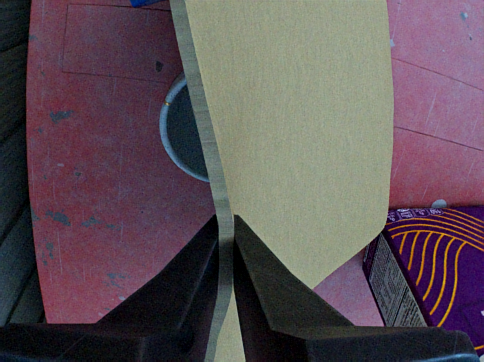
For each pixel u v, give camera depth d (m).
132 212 0.314
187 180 0.301
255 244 0.105
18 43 0.369
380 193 0.243
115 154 0.290
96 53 0.251
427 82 0.262
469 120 0.276
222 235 0.109
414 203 0.314
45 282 0.351
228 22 0.099
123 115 0.275
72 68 0.256
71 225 0.319
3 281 0.417
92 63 0.255
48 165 0.293
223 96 0.099
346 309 0.371
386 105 0.215
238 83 0.108
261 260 0.097
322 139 0.177
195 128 0.271
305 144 0.168
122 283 0.350
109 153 0.289
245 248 0.103
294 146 0.161
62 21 0.240
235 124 0.111
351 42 0.171
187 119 0.268
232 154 0.110
